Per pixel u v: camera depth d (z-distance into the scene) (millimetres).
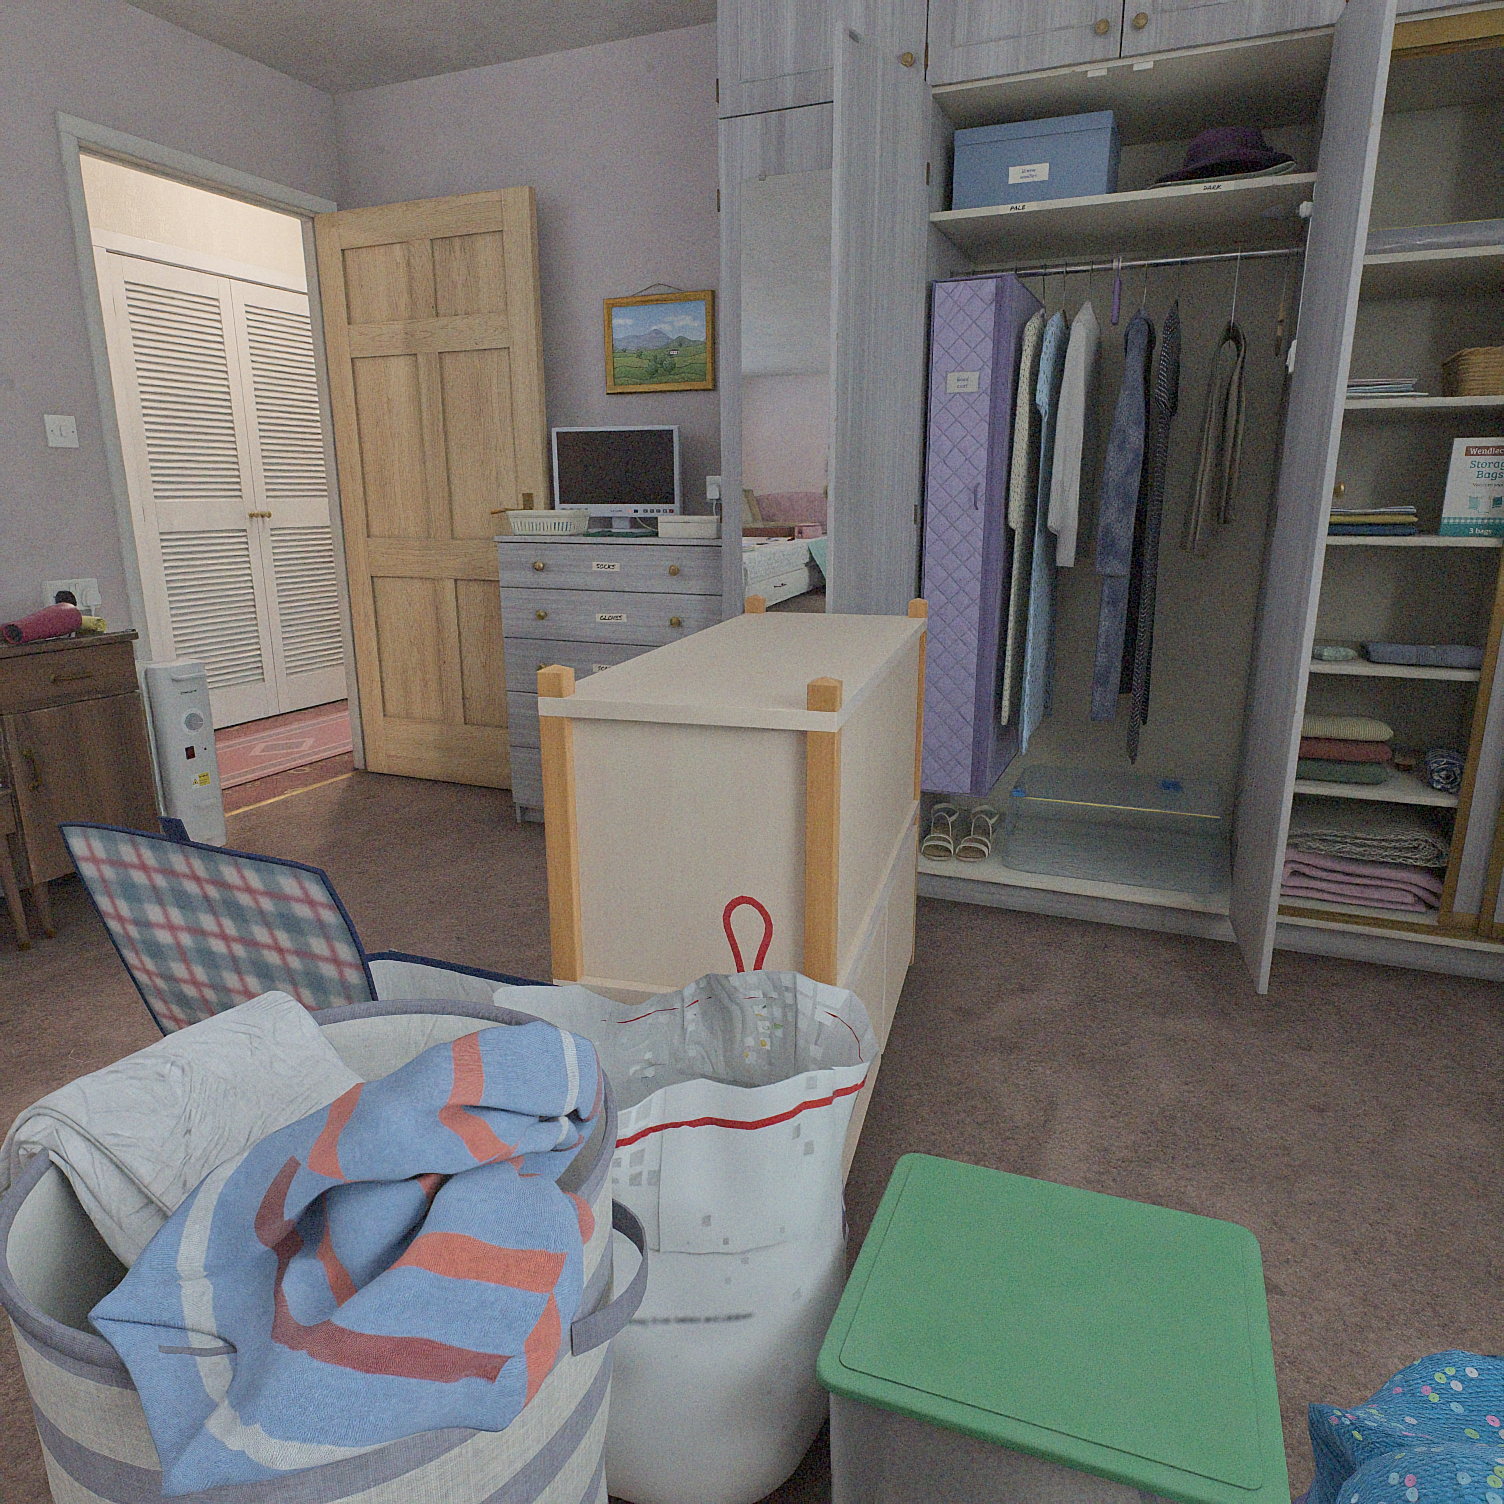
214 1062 801
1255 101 2441
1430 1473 354
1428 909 2529
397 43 3265
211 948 1095
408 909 2800
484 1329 506
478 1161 567
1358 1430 401
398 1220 558
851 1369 958
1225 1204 1632
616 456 3406
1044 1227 1141
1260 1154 1755
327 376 3848
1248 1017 2213
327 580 5464
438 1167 558
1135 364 2410
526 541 3246
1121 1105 1897
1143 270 2805
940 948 2552
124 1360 532
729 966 1421
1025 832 3109
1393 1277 1480
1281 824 2048
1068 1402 922
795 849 1354
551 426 3648
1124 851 2943
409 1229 562
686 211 3286
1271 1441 885
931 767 2794
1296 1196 1650
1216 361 2427
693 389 3394
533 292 3400
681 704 1325
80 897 2889
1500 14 1974
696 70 3174
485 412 3589
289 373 5122
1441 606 2712
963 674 2700
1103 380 2904
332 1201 570
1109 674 2599
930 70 2362
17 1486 1173
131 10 3007
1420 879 2490
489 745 3894
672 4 3009
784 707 1304
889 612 2549
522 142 3450
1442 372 2409
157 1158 716
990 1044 2107
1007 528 2690
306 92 3589
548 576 3249
